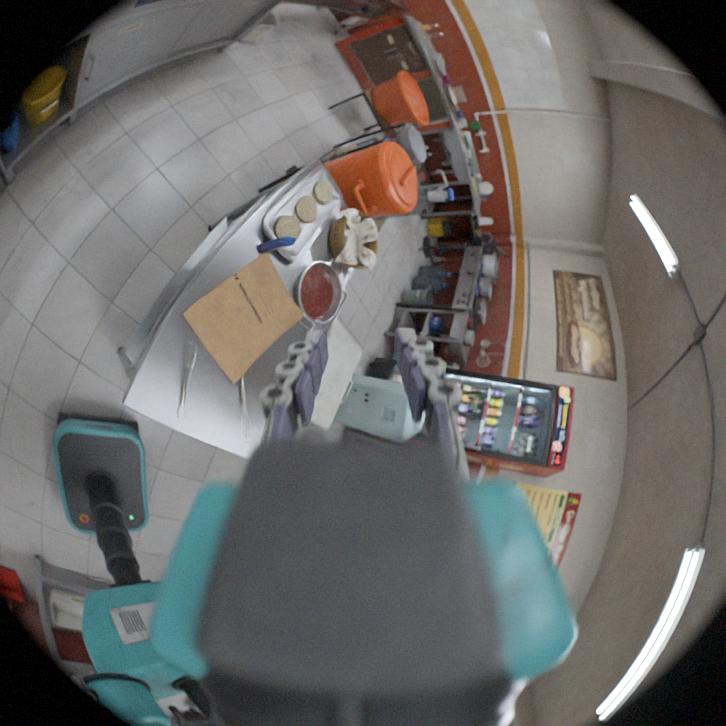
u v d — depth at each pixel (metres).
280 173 1.430
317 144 1.615
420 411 0.118
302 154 1.530
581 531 1.473
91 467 0.566
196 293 0.472
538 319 2.813
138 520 0.726
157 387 0.420
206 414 0.530
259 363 0.652
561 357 2.448
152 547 0.910
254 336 0.621
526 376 2.564
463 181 2.632
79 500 0.477
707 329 0.548
